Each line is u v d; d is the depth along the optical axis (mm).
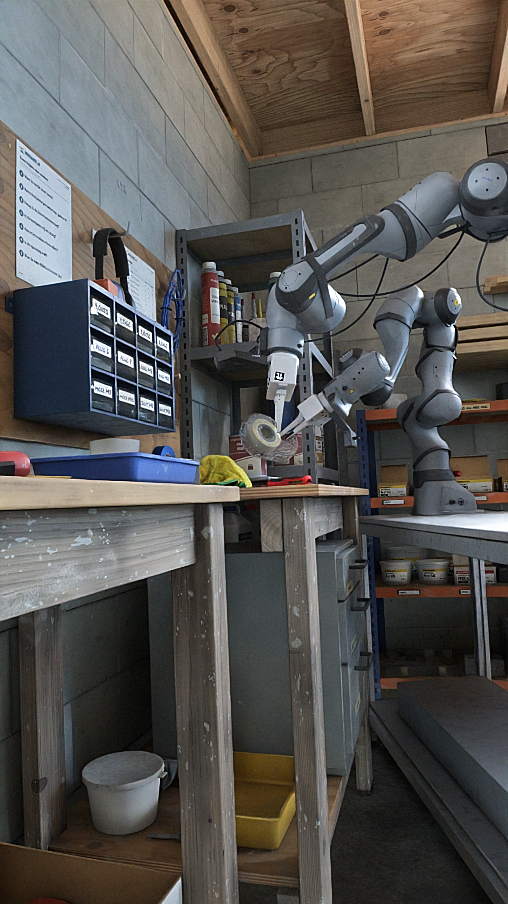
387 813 1603
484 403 2456
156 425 1452
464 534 1149
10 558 458
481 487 2492
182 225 2244
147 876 811
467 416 2690
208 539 828
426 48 2777
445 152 3008
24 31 1340
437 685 1875
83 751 1396
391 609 2933
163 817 1208
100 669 1493
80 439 1442
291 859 1045
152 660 1481
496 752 1364
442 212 1213
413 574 2717
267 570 1421
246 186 3210
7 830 1127
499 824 1214
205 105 2608
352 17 2328
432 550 2902
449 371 1954
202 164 2518
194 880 802
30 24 1364
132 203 1839
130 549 647
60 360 1184
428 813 1591
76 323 1180
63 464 623
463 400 2743
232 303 2387
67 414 1193
